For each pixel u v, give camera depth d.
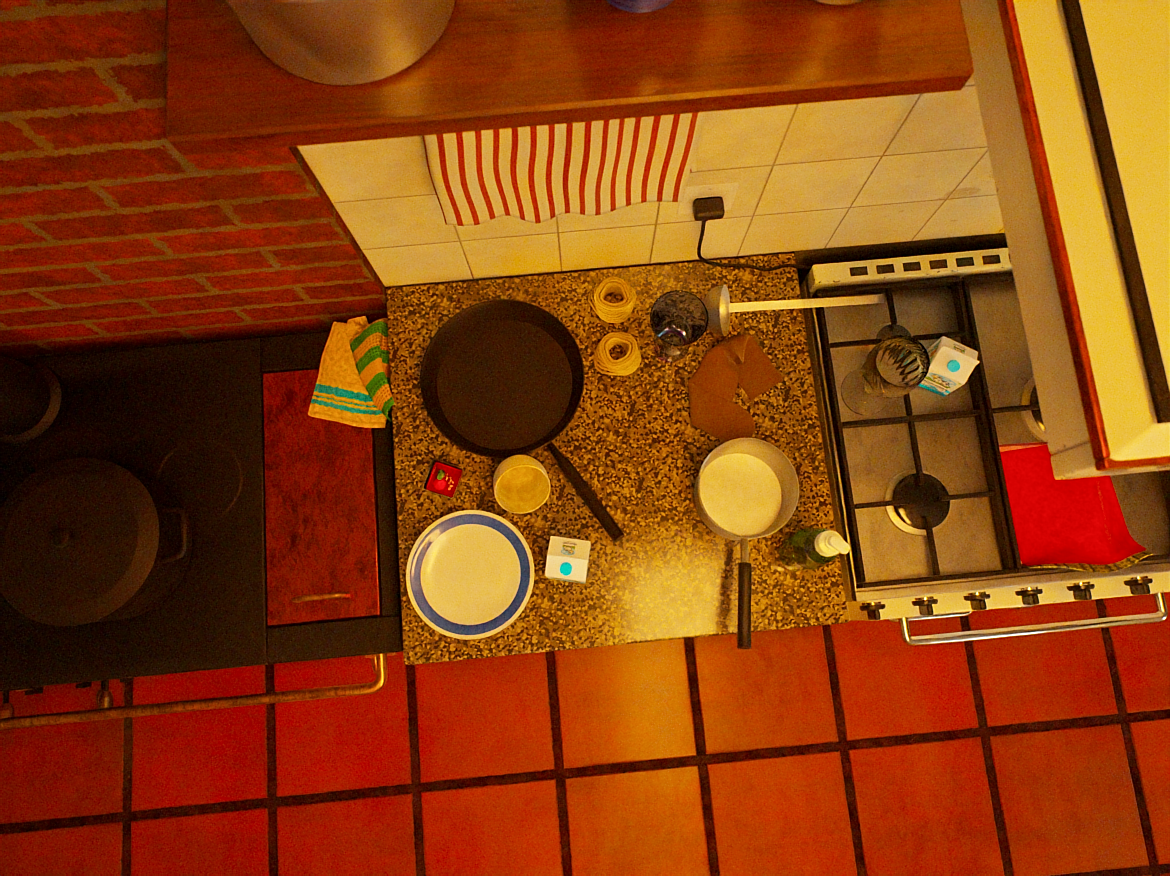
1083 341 0.602
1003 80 0.675
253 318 1.481
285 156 1.000
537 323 1.422
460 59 0.637
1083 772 2.151
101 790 2.140
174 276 1.288
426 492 1.380
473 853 2.112
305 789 2.141
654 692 2.188
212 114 0.628
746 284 1.450
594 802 2.136
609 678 2.194
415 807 2.136
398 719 2.174
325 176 1.087
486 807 2.133
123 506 1.311
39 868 2.104
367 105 0.629
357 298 1.437
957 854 2.113
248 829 2.122
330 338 1.504
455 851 2.113
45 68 0.816
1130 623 1.574
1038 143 0.632
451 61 0.636
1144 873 2.108
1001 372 1.446
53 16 0.752
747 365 1.420
